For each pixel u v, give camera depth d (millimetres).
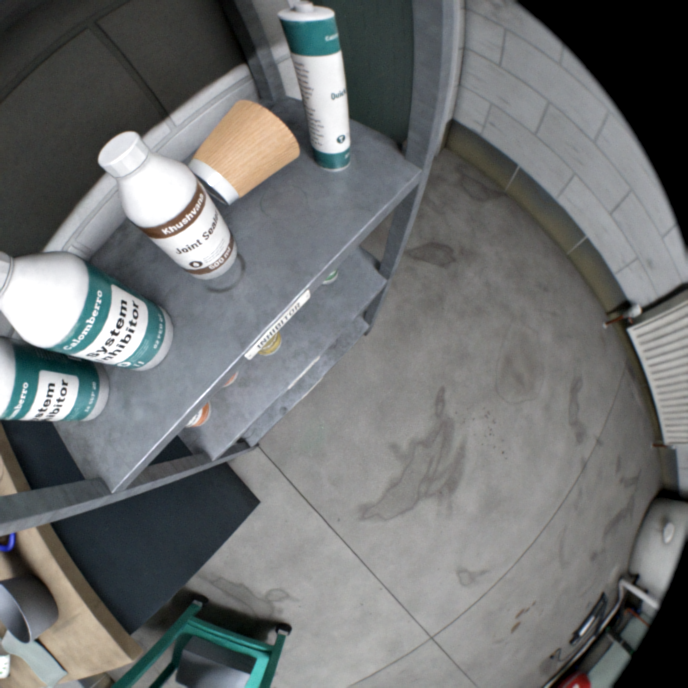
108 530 497
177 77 255
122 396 373
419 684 771
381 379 1030
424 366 972
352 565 1000
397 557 940
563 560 585
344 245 291
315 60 145
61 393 302
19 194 266
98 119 253
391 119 801
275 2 172
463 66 384
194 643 918
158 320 319
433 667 769
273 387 670
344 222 292
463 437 895
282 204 319
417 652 823
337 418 1078
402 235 415
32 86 163
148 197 204
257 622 1101
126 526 541
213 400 717
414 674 798
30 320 196
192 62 242
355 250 623
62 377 302
